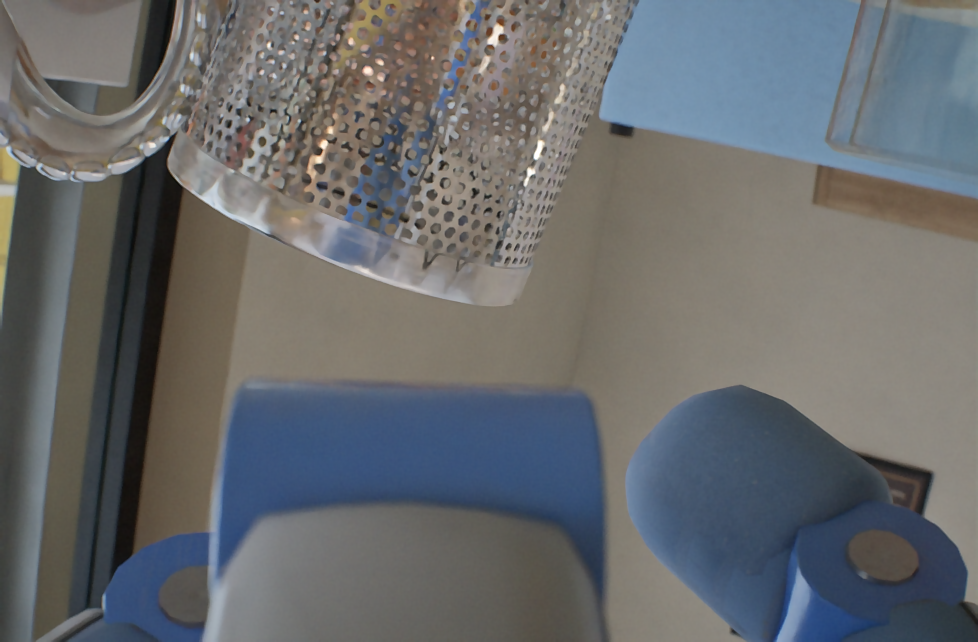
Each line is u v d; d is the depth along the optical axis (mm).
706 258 2695
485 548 53
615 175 2755
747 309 2671
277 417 60
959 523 2537
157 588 104
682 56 1085
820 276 2609
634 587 2809
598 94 239
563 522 58
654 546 127
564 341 2712
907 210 2329
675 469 123
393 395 63
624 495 2802
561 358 2720
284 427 60
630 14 236
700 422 125
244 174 220
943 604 107
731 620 120
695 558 121
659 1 1082
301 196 217
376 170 215
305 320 1650
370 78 212
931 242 2519
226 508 57
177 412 1536
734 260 2673
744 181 2652
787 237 2628
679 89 1092
